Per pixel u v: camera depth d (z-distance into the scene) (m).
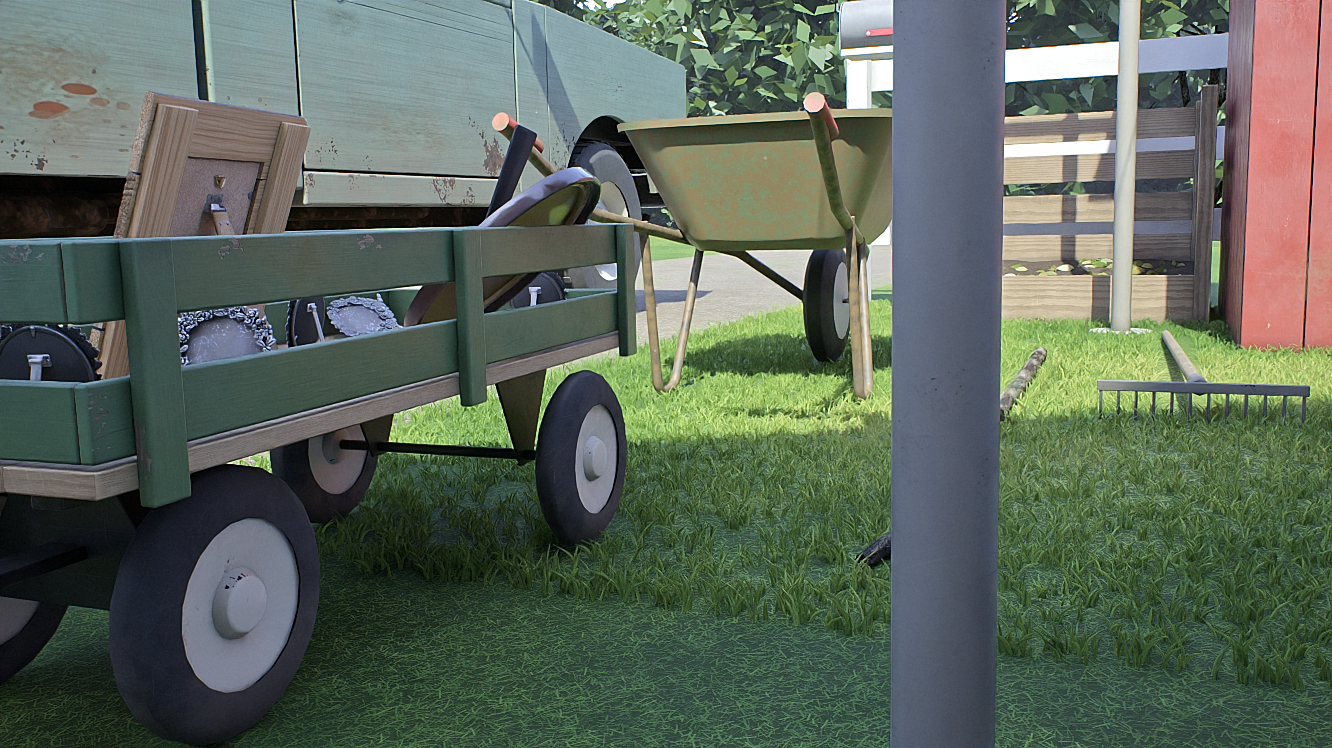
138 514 0.916
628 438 2.057
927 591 0.630
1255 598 1.126
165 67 2.531
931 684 0.635
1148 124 4.432
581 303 1.392
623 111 4.682
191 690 0.850
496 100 3.793
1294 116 3.037
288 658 0.954
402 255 1.027
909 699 0.645
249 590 0.902
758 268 2.960
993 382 0.620
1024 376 2.567
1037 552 1.327
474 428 2.234
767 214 2.467
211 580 0.877
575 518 1.362
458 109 3.590
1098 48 4.647
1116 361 3.020
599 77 4.474
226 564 0.892
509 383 1.410
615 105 4.612
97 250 0.711
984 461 0.621
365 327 1.542
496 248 1.189
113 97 2.408
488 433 2.191
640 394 2.567
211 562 0.874
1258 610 1.124
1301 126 3.034
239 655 0.907
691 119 2.390
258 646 0.928
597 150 4.542
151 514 0.840
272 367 0.866
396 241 1.017
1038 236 4.648
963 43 0.588
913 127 0.603
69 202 2.663
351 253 0.956
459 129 3.599
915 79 0.600
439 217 4.358
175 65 2.556
